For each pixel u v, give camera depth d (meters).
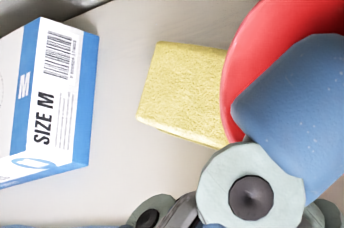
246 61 0.506
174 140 0.684
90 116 0.784
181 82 0.633
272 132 0.110
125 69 0.762
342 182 0.539
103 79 0.787
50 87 0.763
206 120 0.601
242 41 0.501
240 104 0.114
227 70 0.502
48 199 0.816
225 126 0.491
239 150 0.111
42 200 0.824
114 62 0.779
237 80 0.504
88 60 0.796
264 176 0.111
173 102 0.635
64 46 0.781
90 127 0.782
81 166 0.776
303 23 0.503
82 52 0.793
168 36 0.723
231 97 0.500
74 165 0.773
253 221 0.111
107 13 0.808
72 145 0.766
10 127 0.767
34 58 0.760
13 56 0.795
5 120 0.778
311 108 0.109
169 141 0.689
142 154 0.713
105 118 0.769
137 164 0.716
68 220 0.780
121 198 0.723
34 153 0.741
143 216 0.151
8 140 0.764
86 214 0.759
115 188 0.733
